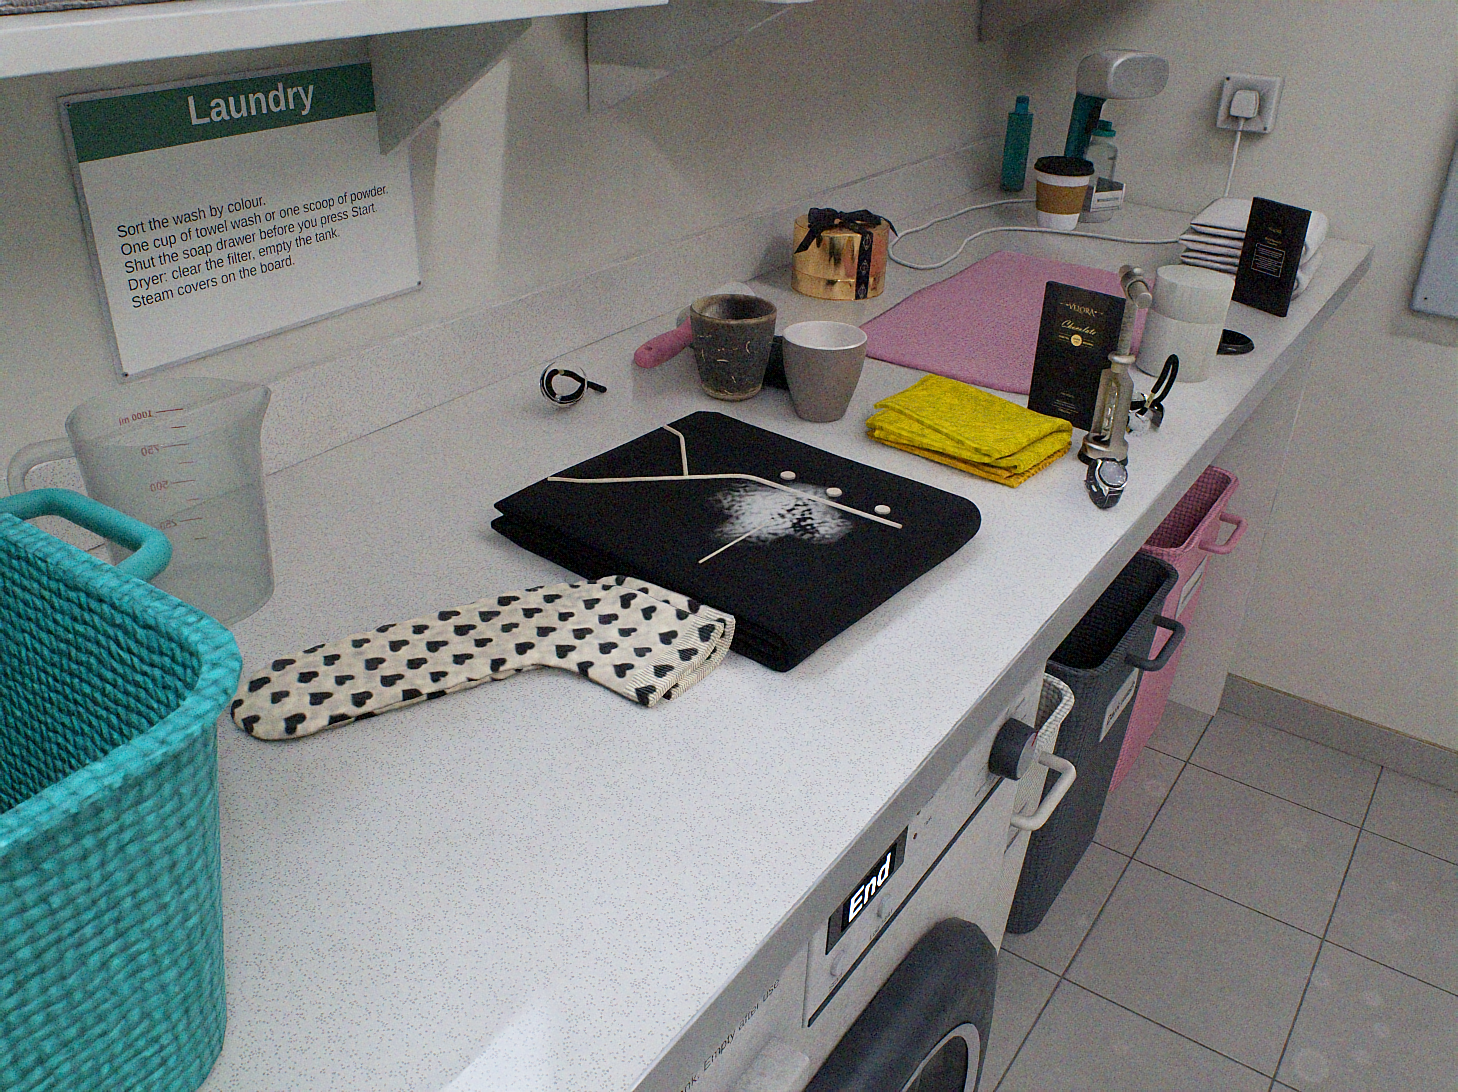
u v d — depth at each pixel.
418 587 0.877
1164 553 1.790
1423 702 2.063
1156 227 1.872
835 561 0.853
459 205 1.141
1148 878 1.889
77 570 0.499
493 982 0.566
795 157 1.598
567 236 1.279
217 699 0.424
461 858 0.637
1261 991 1.694
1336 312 1.905
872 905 0.806
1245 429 2.024
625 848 0.647
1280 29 1.793
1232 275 1.575
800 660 0.787
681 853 0.645
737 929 0.598
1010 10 1.885
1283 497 2.070
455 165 1.122
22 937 0.389
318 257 1.019
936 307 1.467
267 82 0.929
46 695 0.547
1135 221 1.902
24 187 0.809
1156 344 1.275
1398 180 1.780
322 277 1.029
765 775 0.703
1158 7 1.881
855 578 0.836
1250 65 1.837
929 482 1.050
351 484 1.021
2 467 0.855
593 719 0.745
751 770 0.706
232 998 0.552
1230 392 1.258
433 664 0.769
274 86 0.935
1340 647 2.113
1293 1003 1.675
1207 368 1.278
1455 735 2.051
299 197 0.986
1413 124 1.740
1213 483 2.061
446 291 1.161
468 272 1.177
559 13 0.844
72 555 0.510
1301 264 1.527
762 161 1.537
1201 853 1.940
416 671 0.762
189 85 0.878
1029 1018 1.649
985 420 1.104
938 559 0.902
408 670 0.763
